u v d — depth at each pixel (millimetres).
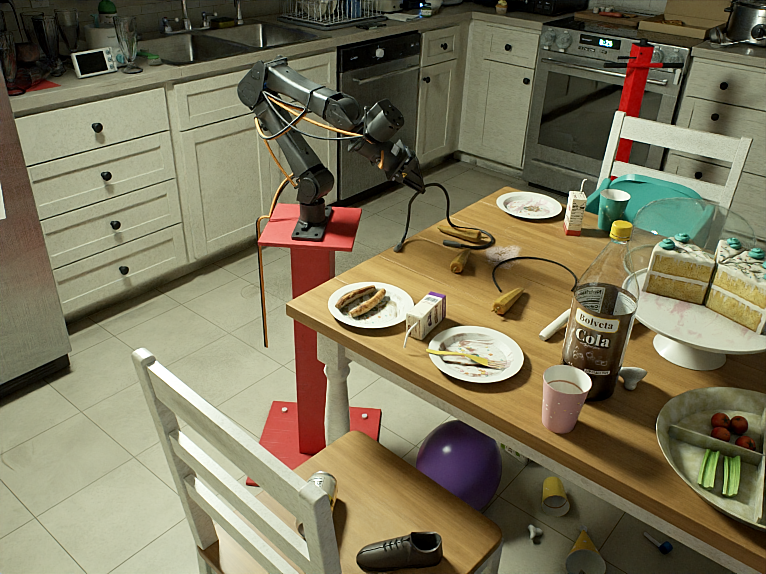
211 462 1036
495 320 1424
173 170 2646
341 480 1422
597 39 3375
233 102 2764
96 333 2616
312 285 1781
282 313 2777
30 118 2161
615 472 1066
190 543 1814
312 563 872
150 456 2078
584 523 1913
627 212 2193
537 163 3832
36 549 1783
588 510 1954
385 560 1229
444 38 3703
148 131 2502
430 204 3756
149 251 2703
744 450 1080
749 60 3004
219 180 2849
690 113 3255
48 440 2122
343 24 3306
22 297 2143
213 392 2343
